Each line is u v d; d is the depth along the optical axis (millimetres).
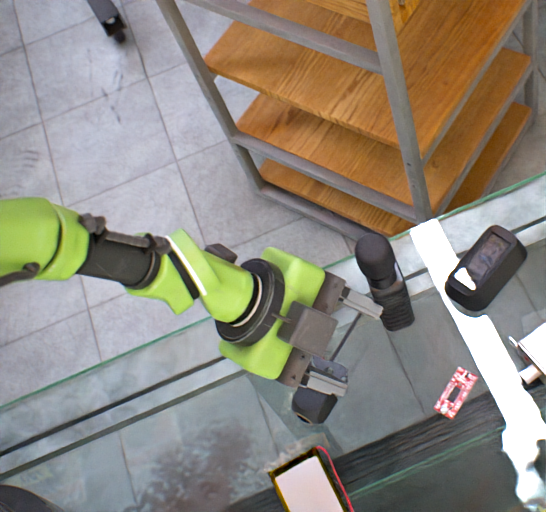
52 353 2040
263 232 2109
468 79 1644
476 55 1669
